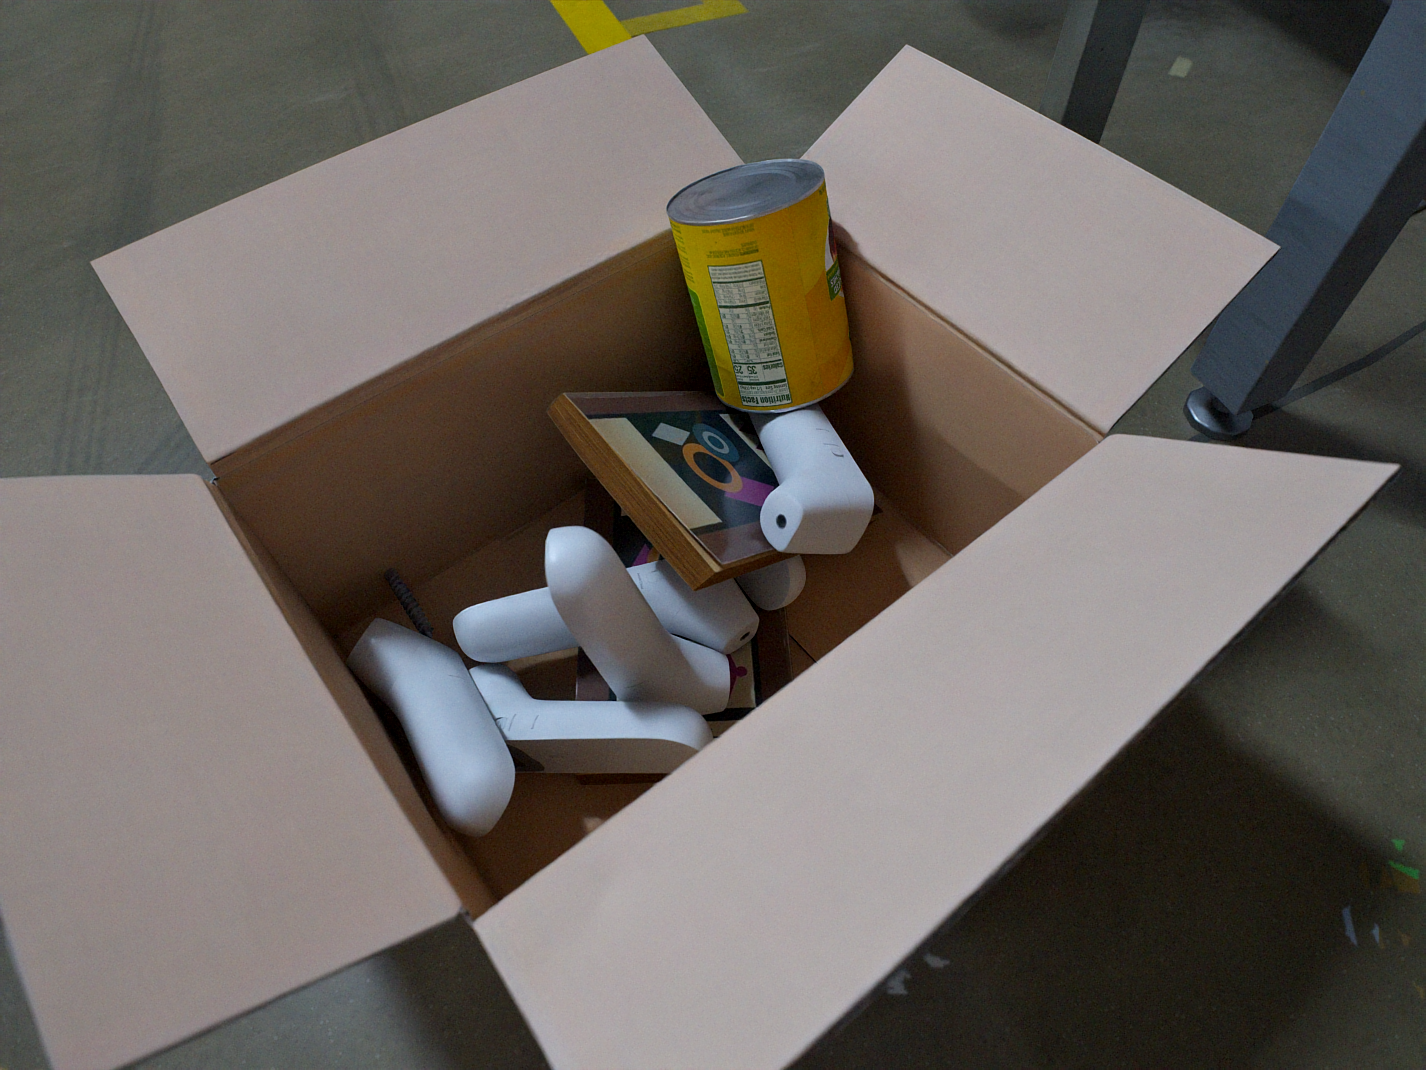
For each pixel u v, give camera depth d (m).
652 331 0.485
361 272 0.398
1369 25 0.900
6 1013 0.376
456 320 0.402
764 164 0.440
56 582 0.281
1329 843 0.416
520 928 0.249
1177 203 0.382
